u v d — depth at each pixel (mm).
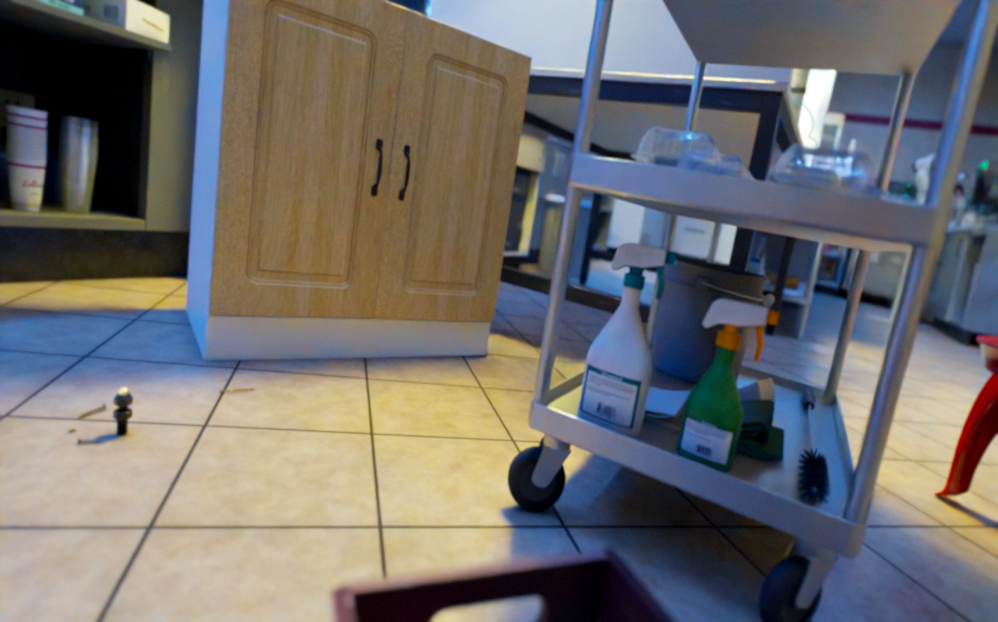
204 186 1387
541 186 4205
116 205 1917
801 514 710
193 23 1843
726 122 2056
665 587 806
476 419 1263
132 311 1540
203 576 663
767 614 728
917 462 1547
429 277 1569
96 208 1889
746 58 1319
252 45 1201
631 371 855
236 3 1168
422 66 1428
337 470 945
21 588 599
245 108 1219
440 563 764
